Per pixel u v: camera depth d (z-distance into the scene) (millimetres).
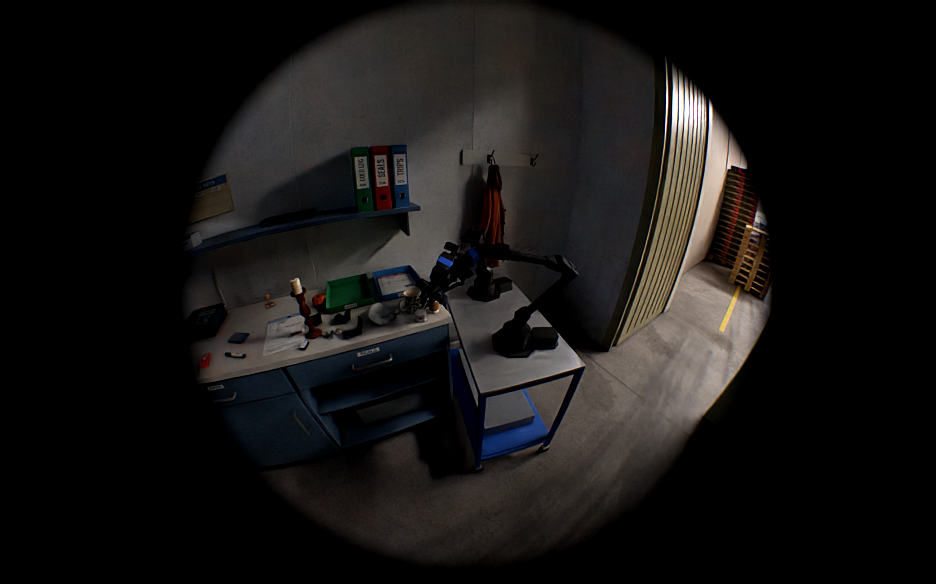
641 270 1827
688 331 2327
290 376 842
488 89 1354
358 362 985
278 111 867
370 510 935
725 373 1642
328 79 919
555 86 1548
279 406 860
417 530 868
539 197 1948
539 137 1697
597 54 1385
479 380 869
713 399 1422
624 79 1308
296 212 1113
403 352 1083
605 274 2034
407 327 1047
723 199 4165
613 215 1826
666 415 1417
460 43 1121
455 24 1037
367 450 1286
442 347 1188
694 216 2110
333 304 1192
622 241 1809
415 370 1361
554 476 1157
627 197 1667
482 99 1372
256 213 1034
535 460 1267
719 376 1631
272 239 1139
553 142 1775
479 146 1518
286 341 900
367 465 1192
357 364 987
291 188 1090
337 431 1239
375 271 1478
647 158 1419
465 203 1658
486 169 1618
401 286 1377
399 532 844
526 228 2021
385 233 1479
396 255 1577
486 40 1170
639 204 1592
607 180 1784
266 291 1223
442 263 964
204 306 1006
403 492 1067
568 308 2541
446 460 1277
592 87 1578
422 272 1726
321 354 879
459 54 1159
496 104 1429
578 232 2207
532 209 1966
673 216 1762
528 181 1827
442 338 1162
